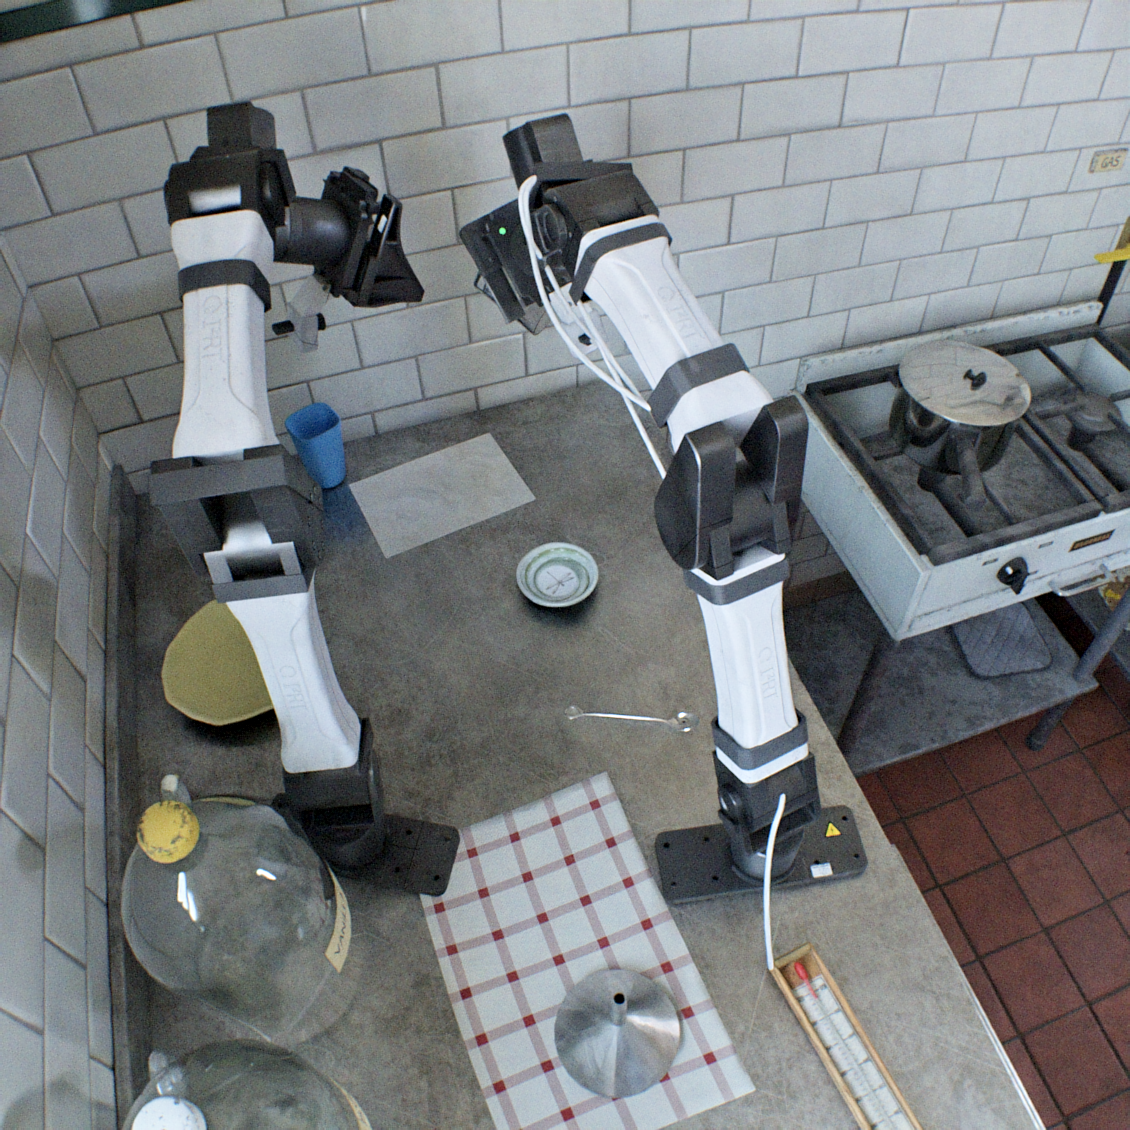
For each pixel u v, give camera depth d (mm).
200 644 1052
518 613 1081
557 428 1286
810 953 803
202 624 1063
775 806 769
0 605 749
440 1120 734
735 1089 738
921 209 1297
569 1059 749
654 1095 739
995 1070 732
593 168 715
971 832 1800
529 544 1149
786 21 1030
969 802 1844
